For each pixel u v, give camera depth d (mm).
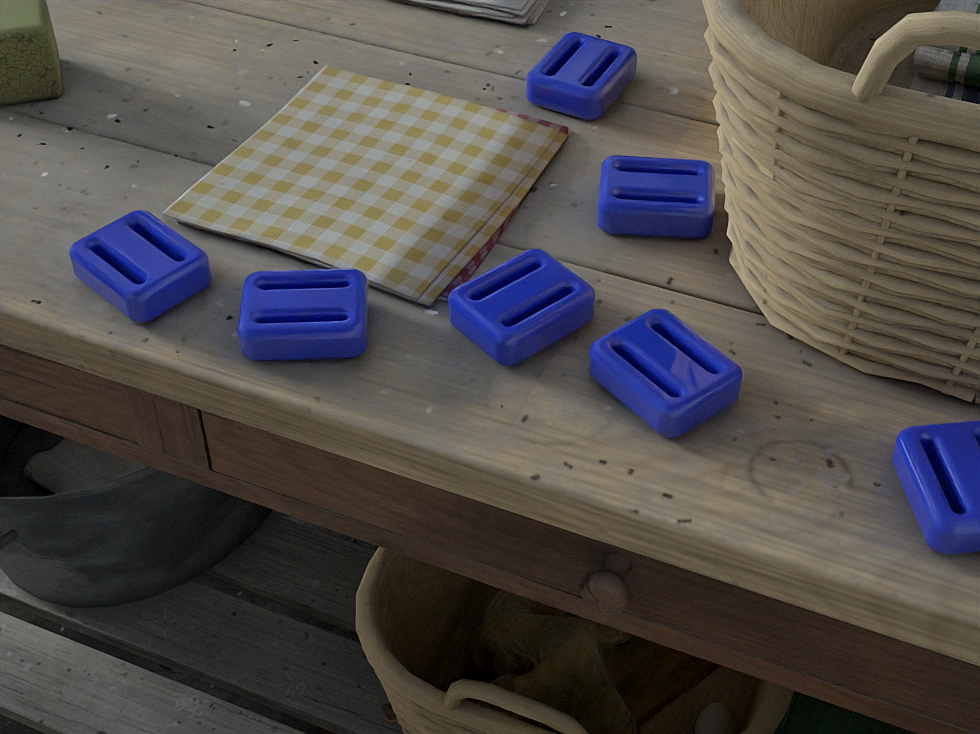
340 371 873
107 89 1099
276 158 1018
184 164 1029
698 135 1051
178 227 976
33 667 1483
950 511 756
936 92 979
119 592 1517
